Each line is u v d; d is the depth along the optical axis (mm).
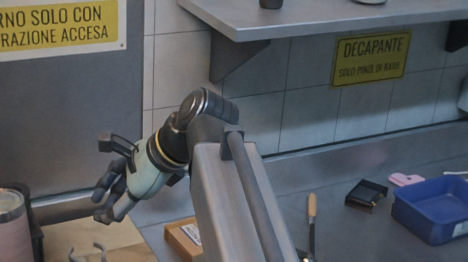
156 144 861
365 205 1491
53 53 1171
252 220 632
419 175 1670
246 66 1368
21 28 1127
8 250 996
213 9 1137
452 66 1647
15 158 1224
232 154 665
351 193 1525
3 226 979
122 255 1197
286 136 1497
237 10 1141
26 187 1130
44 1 1126
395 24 1192
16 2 1105
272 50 1381
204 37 1295
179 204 1413
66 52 1181
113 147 885
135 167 888
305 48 1418
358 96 1546
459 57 1645
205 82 1340
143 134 1325
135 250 1212
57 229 1255
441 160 1749
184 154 846
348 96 1532
